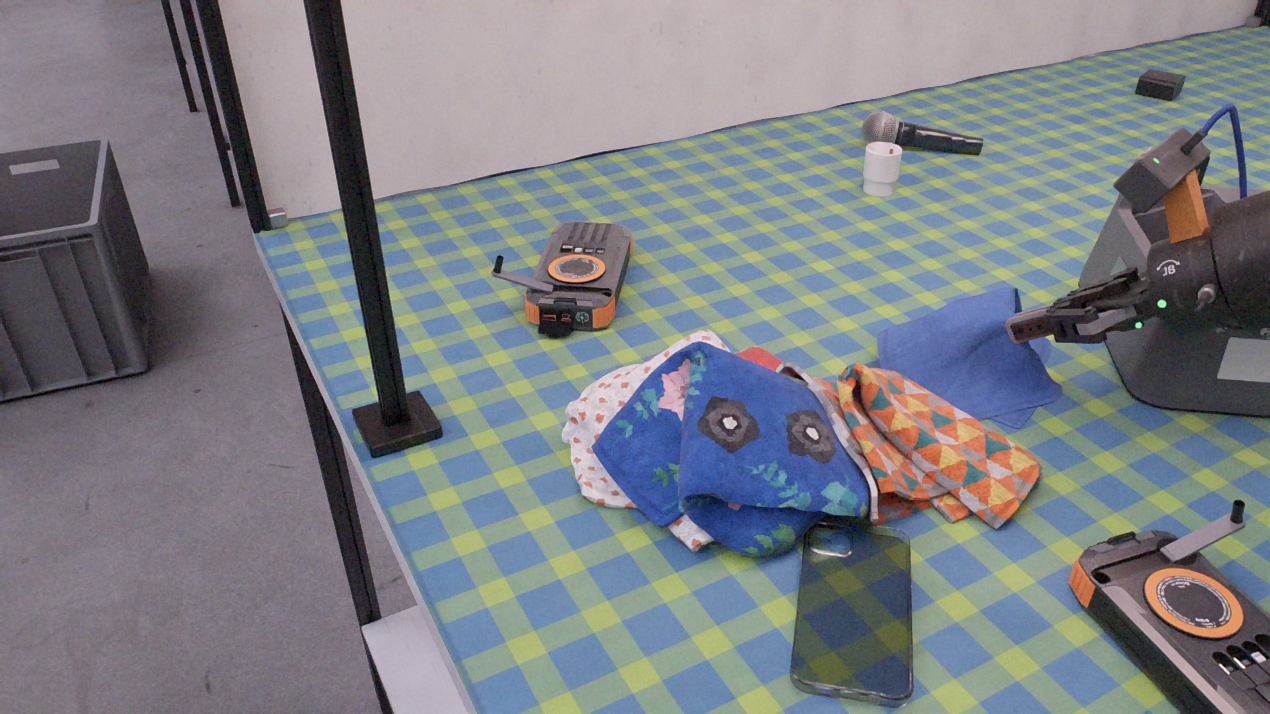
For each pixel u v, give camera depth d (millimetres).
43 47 4829
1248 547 684
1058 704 576
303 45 1047
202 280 2812
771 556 679
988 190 1200
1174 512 715
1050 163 1273
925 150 1310
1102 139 1346
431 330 929
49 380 2342
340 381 858
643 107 1296
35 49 4801
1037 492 734
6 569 1856
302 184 1121
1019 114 1429
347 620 1754
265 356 2477
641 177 1234
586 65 1230
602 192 1195
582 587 655
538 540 693
